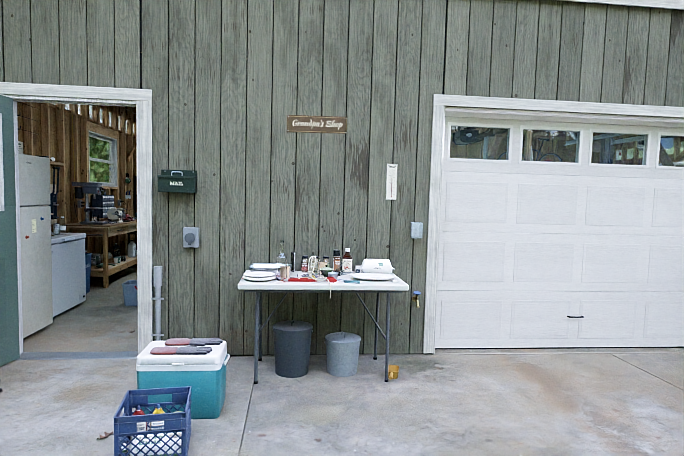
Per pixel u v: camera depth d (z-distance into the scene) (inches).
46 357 151.89
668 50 166.52
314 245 158.69
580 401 130.38
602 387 140.78
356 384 137.87
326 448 102.37
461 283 170.83
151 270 152.92
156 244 153.21
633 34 164.61
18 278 151.62
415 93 158.20
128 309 217.82
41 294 177.52
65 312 209.40
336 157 157.12
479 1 158.00
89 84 147.20
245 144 153.77
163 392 104.33
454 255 169.66
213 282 156.12
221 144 152.86
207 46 150.00
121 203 355.27
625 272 177.19
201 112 151.41
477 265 170.84
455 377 145.47
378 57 155.95
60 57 145.70
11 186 144.72
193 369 112.58
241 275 156.91
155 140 150.61
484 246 170.62
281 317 159.46
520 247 172.10
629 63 165.30
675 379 148.95
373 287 135.56
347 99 155.98
